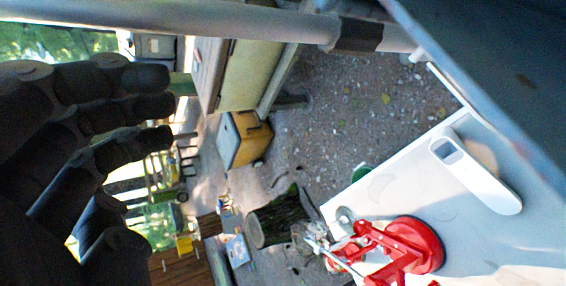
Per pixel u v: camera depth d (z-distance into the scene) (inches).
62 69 3.74
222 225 189.07
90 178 4.66
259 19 5.08
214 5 4.63
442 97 44.52
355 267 25.49
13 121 3.06
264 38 5.46
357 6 2.23
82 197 4.41
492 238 14.97
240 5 4.92
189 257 250.64
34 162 3.59
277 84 62.19
